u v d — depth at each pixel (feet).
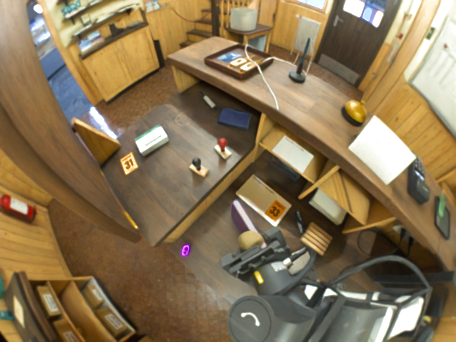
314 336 0.293
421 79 1.801
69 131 1.032
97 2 3.181
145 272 3.516
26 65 0.314
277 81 1.536
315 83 1.578
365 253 1.599
